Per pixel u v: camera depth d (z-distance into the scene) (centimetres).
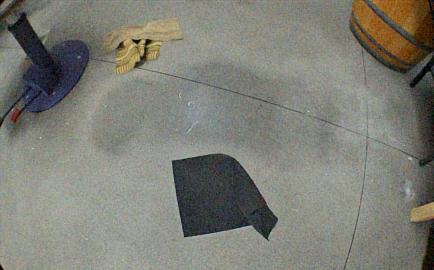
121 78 101.3
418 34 72.3
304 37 114.1
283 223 75.4
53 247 67.4
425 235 66.7
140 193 79.6
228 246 72.3
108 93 97.8
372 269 64.4
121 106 94.8
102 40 114.0
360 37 112.0
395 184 79.5
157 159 85.2
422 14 61.0
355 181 81.1
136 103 95.3
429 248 63.0
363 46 113.6
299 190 80.4
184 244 72.4
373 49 107.2
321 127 91.1
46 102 93.7
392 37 88.0
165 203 78.4
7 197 73.9
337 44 113.5
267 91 98.0
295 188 80.7
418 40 75.4
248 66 103.7
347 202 77.7
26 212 72.3
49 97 94.7
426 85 106.1
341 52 110.8
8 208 71.6
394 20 78.6
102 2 134.0
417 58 88.7
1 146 85.6
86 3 136.3
